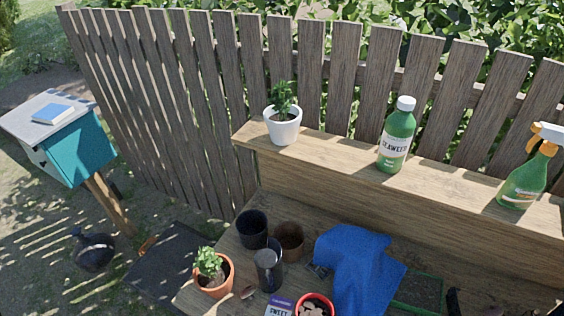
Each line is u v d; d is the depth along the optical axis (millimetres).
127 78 1501
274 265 737
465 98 765
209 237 1975
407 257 910
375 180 690
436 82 796
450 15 1374
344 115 997
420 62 766
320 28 841
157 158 1906
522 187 552
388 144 651
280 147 802
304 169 972
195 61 1172
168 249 1871
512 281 811
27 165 2636
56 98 1341
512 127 744
